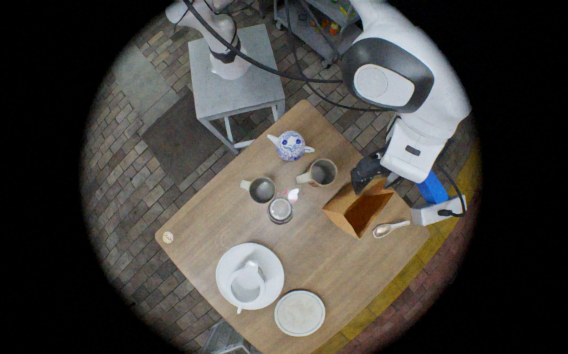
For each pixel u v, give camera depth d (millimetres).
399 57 163
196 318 1276
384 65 171
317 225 629
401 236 623
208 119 748
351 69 202
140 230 1353
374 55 173
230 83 733
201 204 636
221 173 649
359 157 656
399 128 240
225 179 646
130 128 1448
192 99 1478
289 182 645
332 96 1478
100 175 1402
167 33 1563
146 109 1466
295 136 582
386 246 620
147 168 1411
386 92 193
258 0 1312
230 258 606
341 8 1001
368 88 204
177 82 1496
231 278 517
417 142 227
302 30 1385
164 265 1324
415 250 617
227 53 600
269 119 1454
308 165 652
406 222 587
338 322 589
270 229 627
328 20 1400
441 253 1329
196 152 1426
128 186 1391
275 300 599
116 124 1455
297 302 595
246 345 919
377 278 607
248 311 594
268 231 626
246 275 597
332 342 1254
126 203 1375
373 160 315
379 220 630
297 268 612
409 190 1394
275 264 603
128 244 1338
